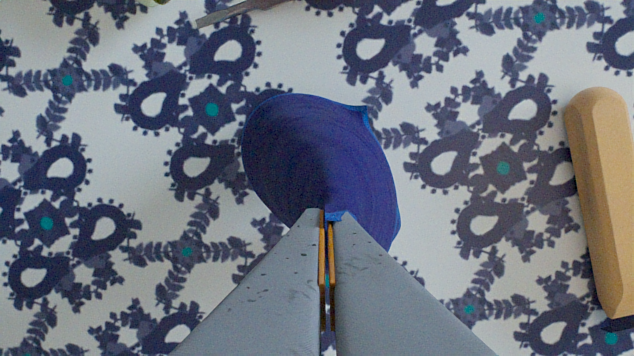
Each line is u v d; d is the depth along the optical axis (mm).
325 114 236
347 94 318
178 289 334
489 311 329
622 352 330
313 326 77
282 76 317
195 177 326
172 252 331
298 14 313
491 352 69
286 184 188
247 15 314
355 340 72
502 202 322
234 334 75
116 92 321
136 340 338
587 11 308
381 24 313
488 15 310
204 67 318
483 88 315
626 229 291
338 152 167
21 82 322
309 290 87
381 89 317
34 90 323
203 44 317
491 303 329
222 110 321
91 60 320
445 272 327
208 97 320
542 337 330
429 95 316
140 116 323
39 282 336
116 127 324
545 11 309
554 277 326
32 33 319
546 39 311
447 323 76
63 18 318
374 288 87
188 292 334
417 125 318
